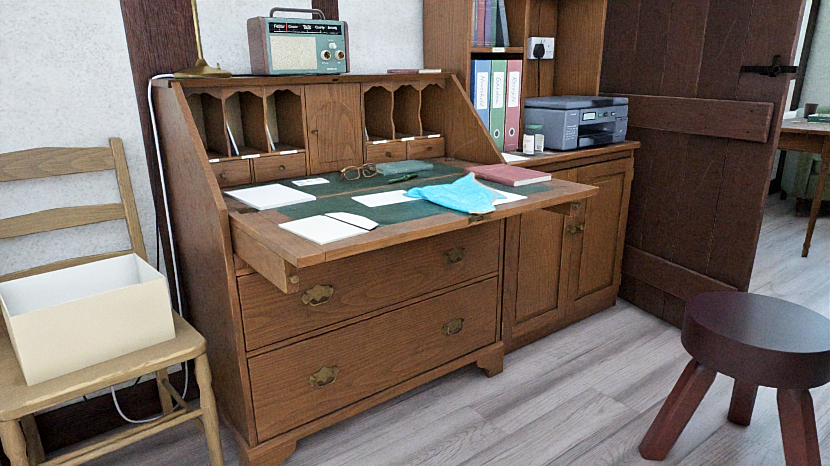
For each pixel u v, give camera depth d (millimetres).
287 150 1576
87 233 1504
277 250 1004
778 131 1763
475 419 1705
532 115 2084
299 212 1222
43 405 1080
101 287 1384
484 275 1794
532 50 2306
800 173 3727
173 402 1773
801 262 2992
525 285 2012
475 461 1525
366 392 1598
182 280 1692
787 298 2543
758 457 1527
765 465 1497
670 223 2210
